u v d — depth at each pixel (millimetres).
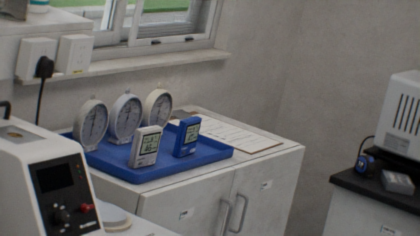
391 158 3727
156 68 3443
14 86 2866
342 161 4221
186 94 3659
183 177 2908
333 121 4222
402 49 4050
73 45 2515
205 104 3795
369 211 3576
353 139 4188
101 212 2502
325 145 4250
